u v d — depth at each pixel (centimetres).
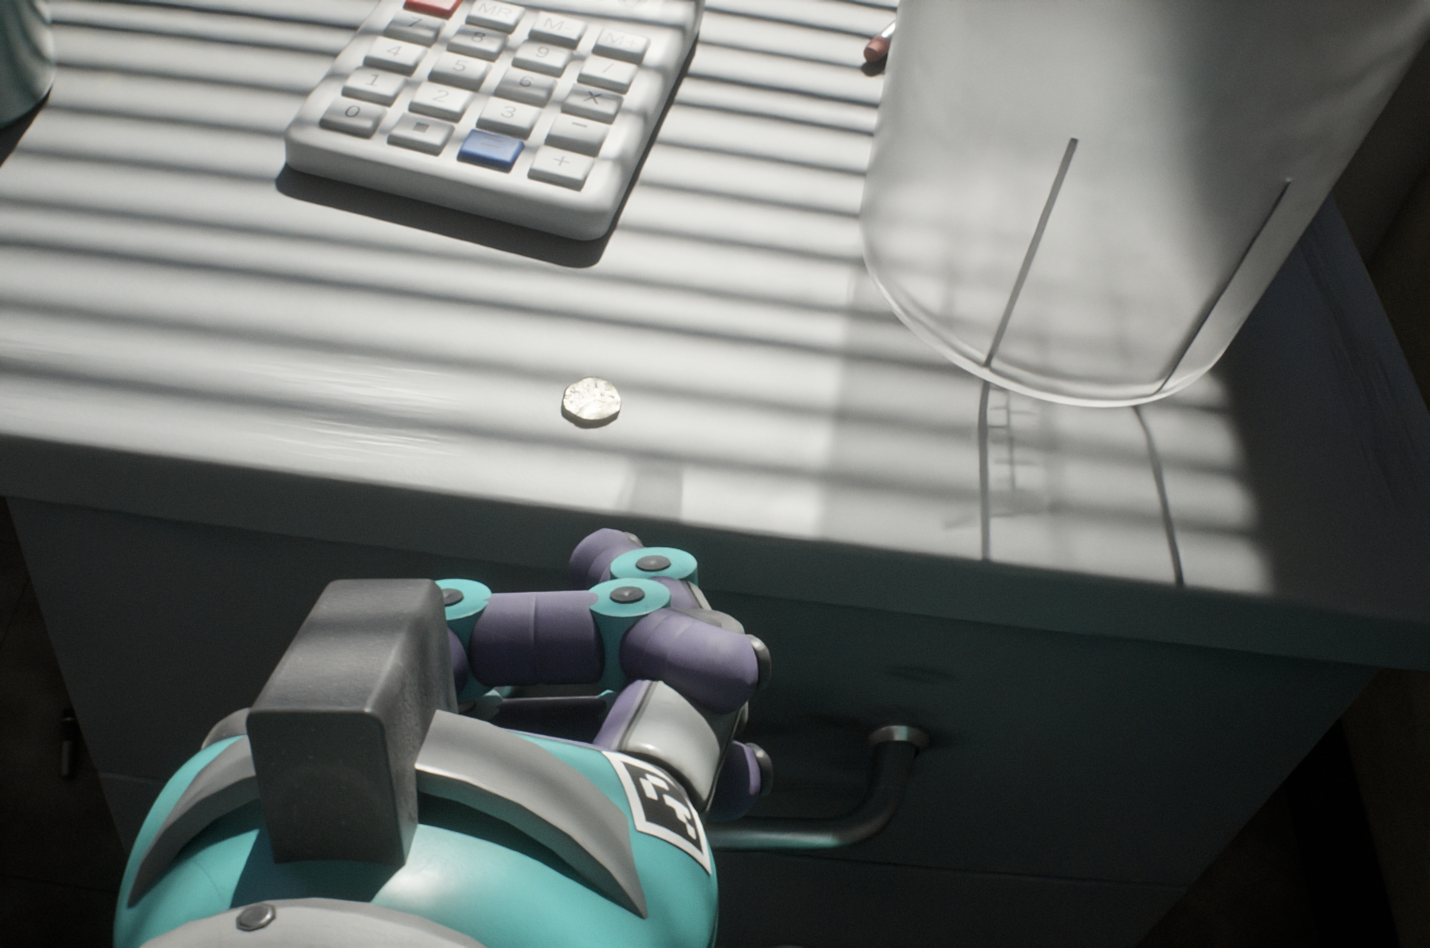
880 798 42.9
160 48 44.5
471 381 36.7
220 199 39.9
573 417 36.4
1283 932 113.8
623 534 27.1
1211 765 46.3
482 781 15.2
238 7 46.8
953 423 38.8
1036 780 47.0
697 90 47.7
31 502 37.5
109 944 96.3
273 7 47.1
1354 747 114.2
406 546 35.4
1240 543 37.7
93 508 34.7
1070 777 46.8
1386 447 41.6
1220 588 36.4
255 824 15.2
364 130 40.8
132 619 41.4
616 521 34.6
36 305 35.8
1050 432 39.3
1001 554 35.9
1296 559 37.6
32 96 40.6
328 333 37.0
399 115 41.7
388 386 36.1
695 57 49.2
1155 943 111.4
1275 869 118.0
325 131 40.8
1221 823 49.2
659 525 34.7
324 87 42.1
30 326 35.3
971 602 36.7
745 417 37.5
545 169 40.8
